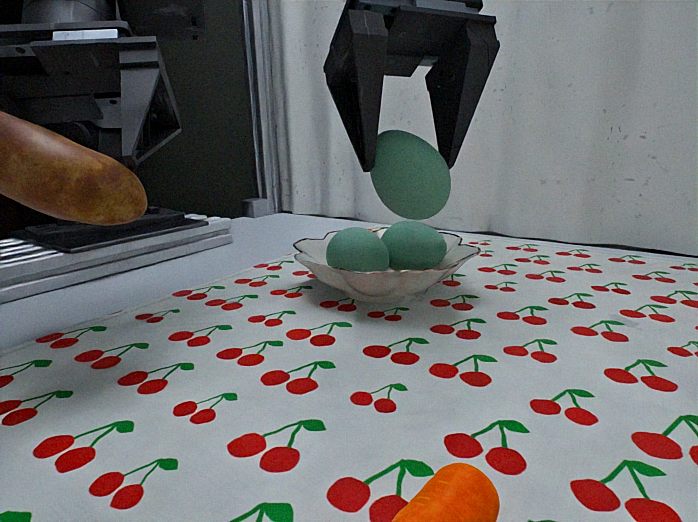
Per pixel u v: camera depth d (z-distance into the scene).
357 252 0.422
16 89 0.318
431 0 0.311
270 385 0.301
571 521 0.191
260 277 0.532
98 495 0.212
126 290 0.501
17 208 2.452
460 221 0.748
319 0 0.810
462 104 0.336
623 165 0.613
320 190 0.929
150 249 0.603
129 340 0.374
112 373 0.322
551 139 0.648
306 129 0.906
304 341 0.364
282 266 0.574
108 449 0.243
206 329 0.392
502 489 0.209
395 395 0.286
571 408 0.268
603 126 0.605
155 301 0.462
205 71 1.329
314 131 0.901
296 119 0.901
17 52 0.298
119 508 0.204
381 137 0.336
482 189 0.730
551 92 0.632
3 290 0.466
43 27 0.295
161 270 0.573
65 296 0.487
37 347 0.365
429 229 0.462
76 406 0.283
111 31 0.301
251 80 0.888
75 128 0.548
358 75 0.302
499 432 0.249
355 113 0.341
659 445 0.235
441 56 0.355
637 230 0.622
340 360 0.332
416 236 0.456
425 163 0.328
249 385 0.302
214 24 1.260
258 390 0.296
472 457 0.230
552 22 0.609
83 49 0.298
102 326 0.403
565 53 0.612
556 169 0.654
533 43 0.624
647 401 0.273
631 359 0.323
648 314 0.399
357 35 0.290
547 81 0.630
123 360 0.341
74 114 0.348
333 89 0.347
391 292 0.424
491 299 0.444
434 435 0.248
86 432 0.258
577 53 0.602
